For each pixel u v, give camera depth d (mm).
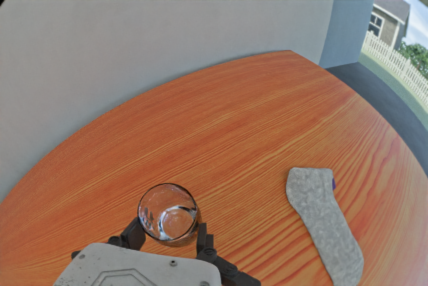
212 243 136
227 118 389
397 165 288
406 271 113
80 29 249
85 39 283
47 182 297
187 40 473
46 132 371
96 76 389
